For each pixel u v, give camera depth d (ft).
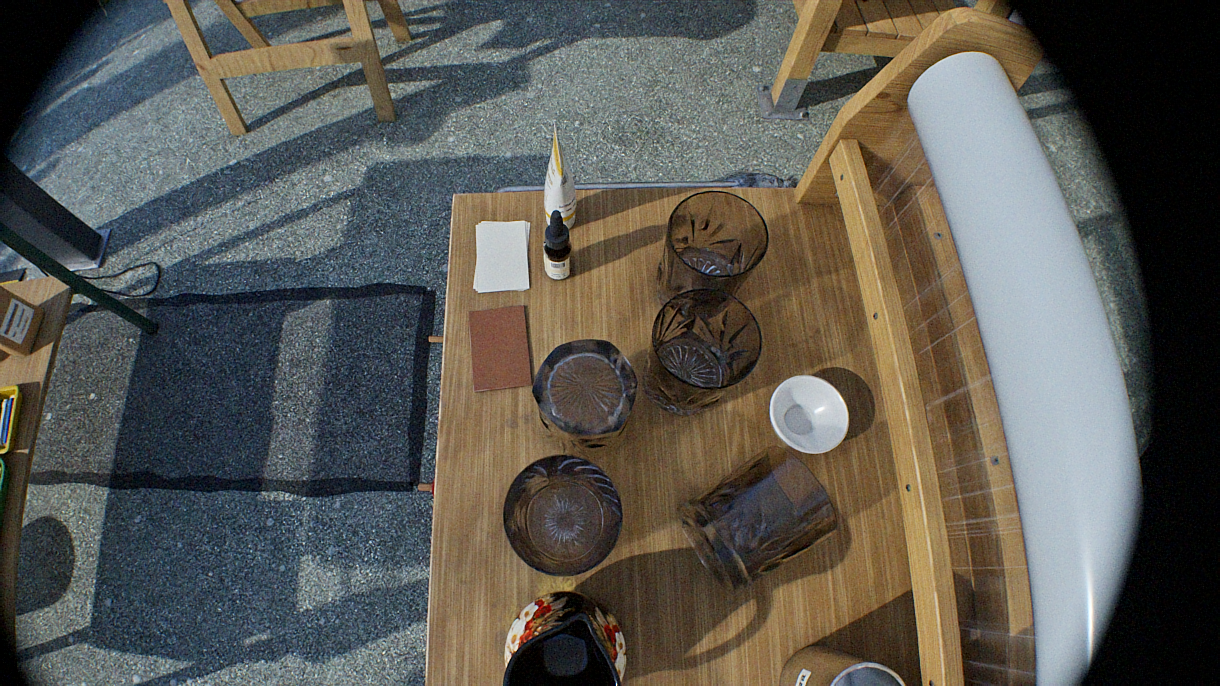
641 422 1.658
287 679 3.837
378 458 4.337
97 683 3.828
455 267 1.853
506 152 5.235
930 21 4.412
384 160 5.274
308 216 5.106
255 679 3.841
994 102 1.101
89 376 4.688
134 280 4.995
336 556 4.113
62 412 4.586
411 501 4.223
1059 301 0.952
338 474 4.309
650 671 1.442
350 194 5.162
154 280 4.979
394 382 4.533
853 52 4.604
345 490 4.264
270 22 6.101
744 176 5.043
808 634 1.450
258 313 4.797
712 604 1.489
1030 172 1.032
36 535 4.229
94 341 4.802
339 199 5.150
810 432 1.602
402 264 4.888
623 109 5.352
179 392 4.591
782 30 5.676
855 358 1.694
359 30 4.589
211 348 4.710
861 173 1.509
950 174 1.187
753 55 5.553
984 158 1.098
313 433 4.423
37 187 4.217
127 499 4.309
